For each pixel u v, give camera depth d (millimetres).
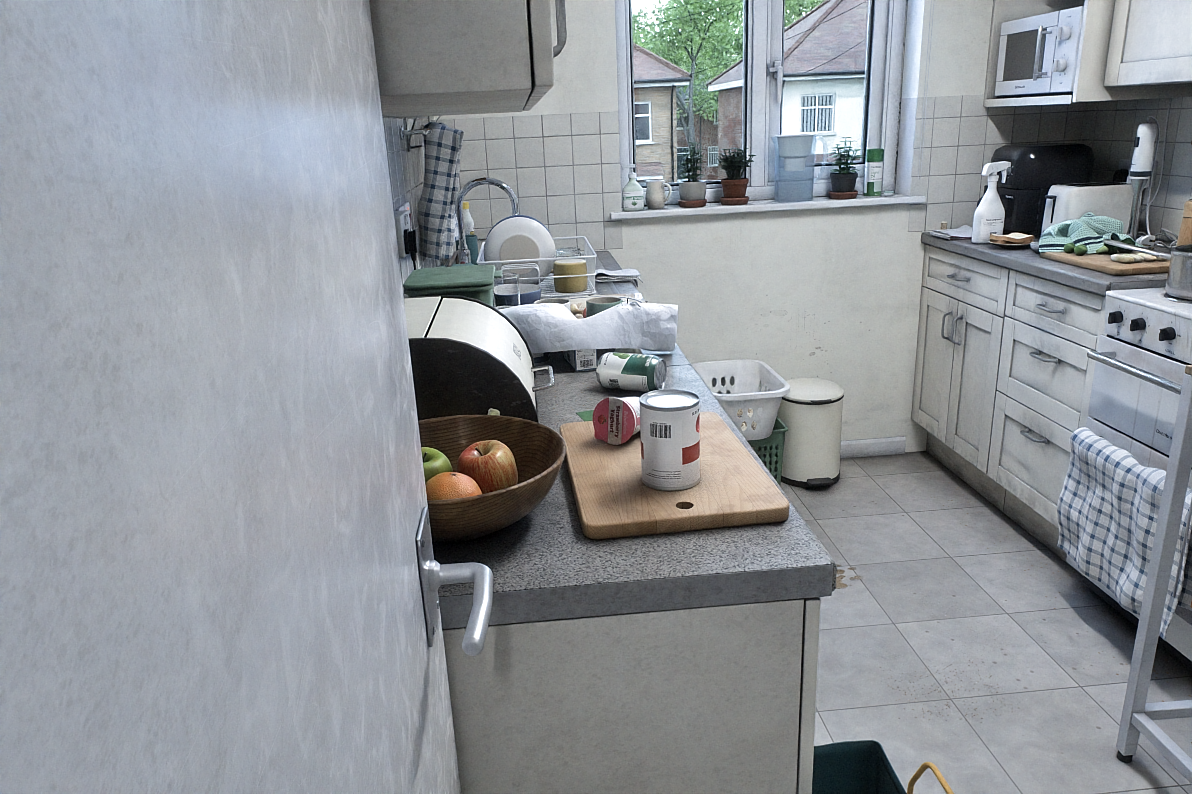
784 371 3393
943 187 3215
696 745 972
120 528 215
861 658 2233
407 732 602
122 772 207
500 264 2344
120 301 223
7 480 171
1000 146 3185
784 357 3374
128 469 221
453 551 976
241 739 287
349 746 433
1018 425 2731
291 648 348
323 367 433
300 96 425
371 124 627
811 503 3127
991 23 3036
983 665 2183
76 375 199
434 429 1140
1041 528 2764
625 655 926
